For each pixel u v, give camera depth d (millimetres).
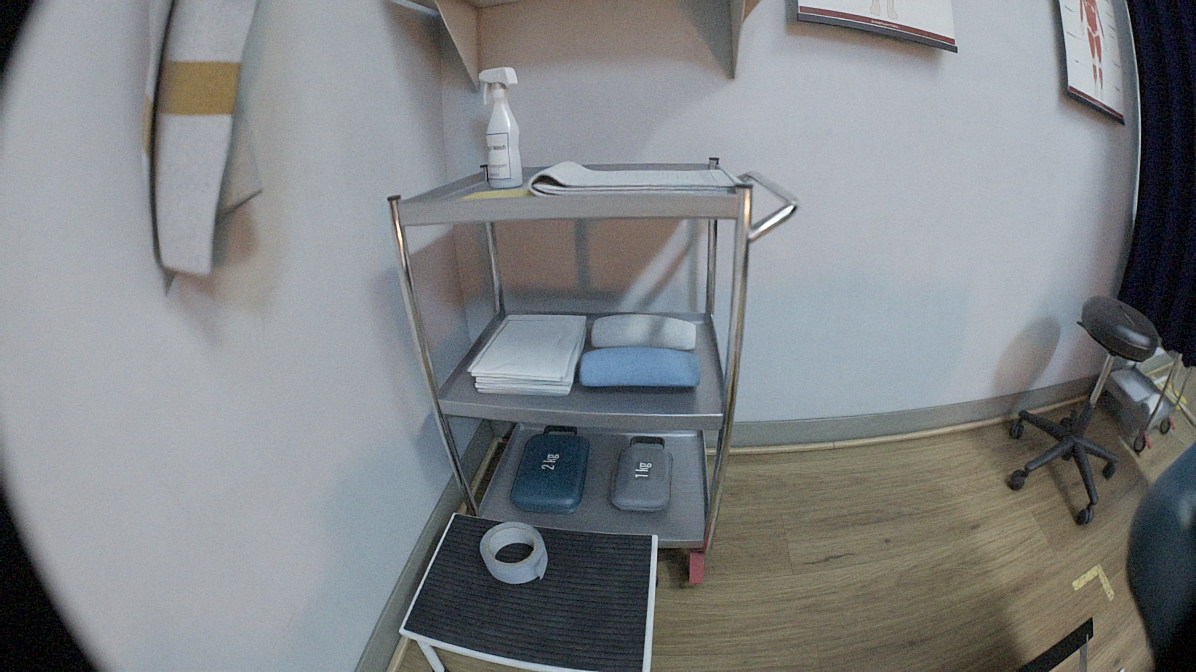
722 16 813
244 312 406
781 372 1105
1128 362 977
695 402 721
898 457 1071
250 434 393
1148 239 661
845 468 1073
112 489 146
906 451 1087
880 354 1064
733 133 907
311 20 453
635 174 757
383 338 744
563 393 744
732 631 662
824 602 689
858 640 574
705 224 986
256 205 422
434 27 833
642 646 493
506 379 738
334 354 597
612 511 878
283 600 355
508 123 763
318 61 496
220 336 361
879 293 1003
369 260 701
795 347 1076
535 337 853
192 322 316
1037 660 222
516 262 1057
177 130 215
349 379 632
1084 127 728
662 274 1037
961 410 1101
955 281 968
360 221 669
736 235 549
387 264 760
